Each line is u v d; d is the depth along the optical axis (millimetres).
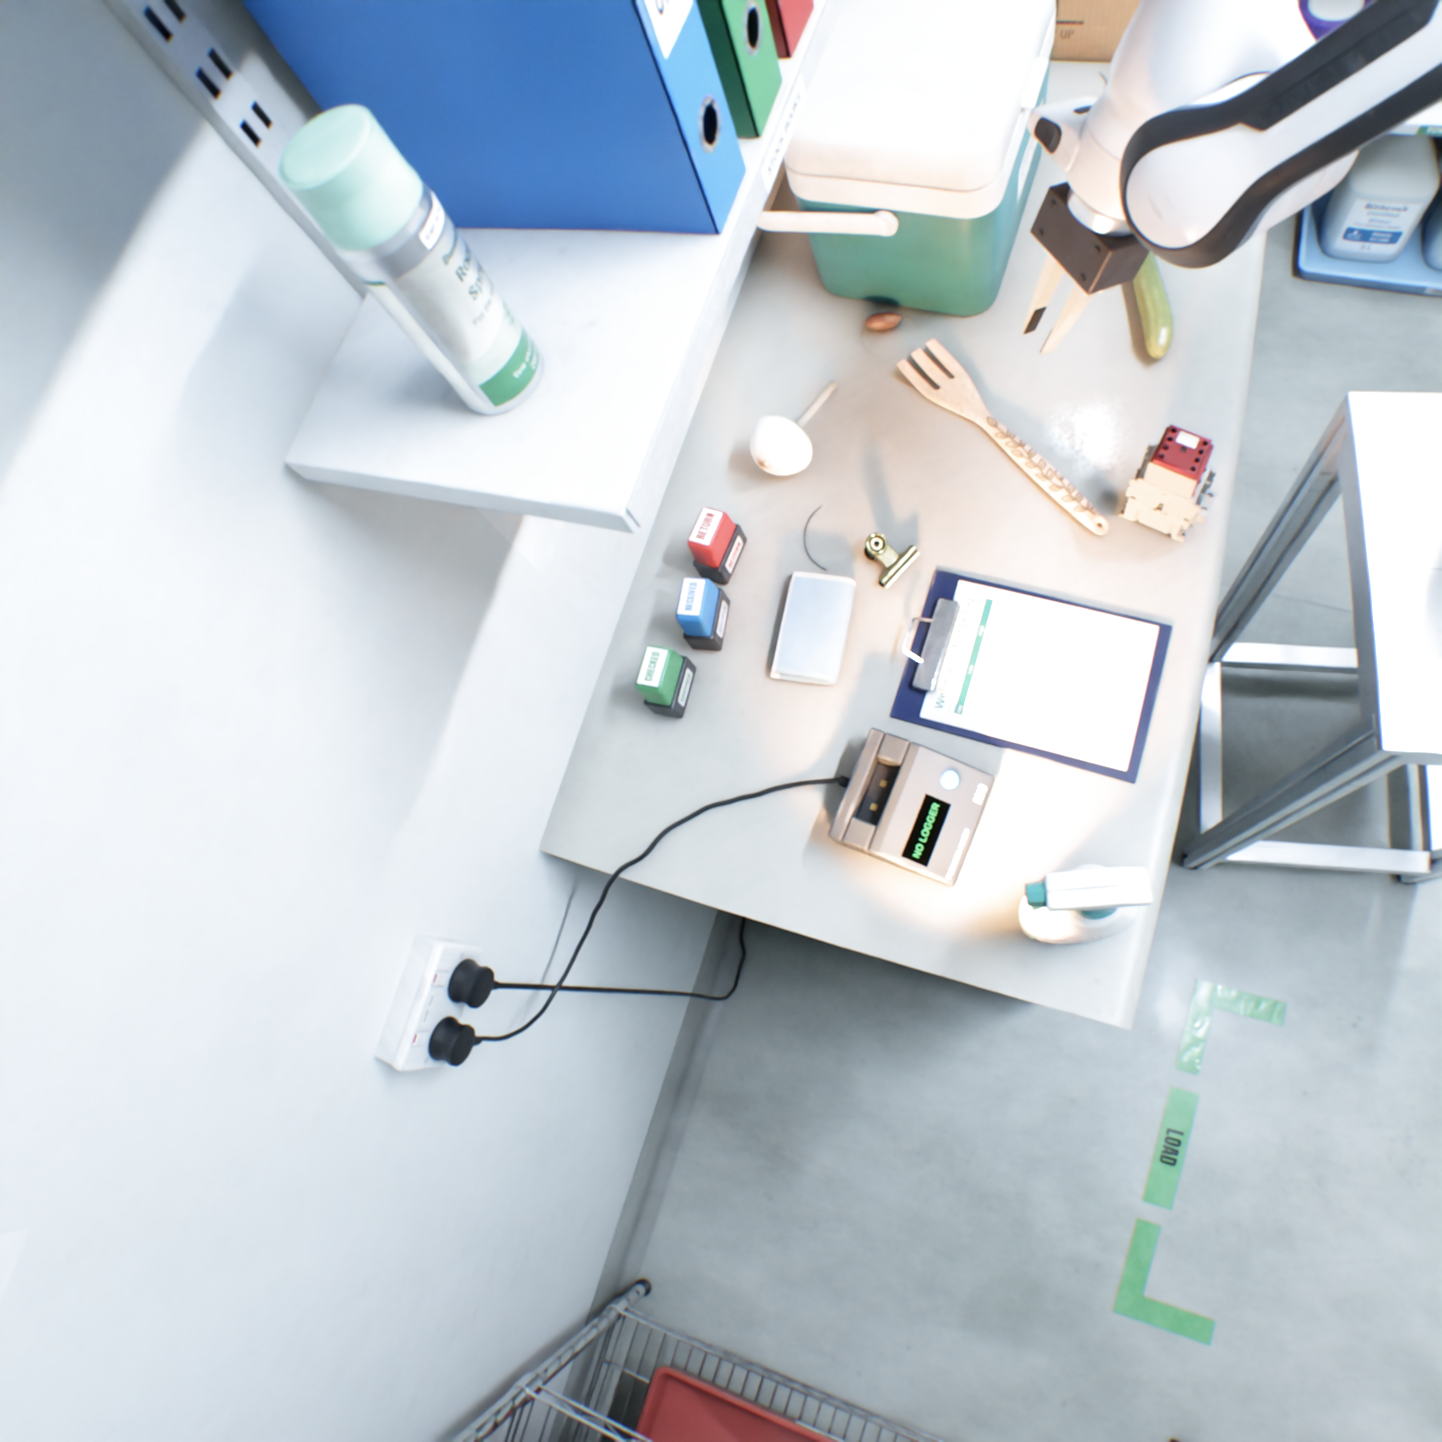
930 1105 1595
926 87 831
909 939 850
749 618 986
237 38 433
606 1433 1101
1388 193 1673
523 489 471
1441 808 1394
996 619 913
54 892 454
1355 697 1605
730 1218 1619
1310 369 1808
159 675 492
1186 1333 1380
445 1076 887
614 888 1188
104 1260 527
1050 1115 1539
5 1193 456
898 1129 1596
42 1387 502
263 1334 689
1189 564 884
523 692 872
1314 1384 1316
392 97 448
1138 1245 1439
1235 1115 1461
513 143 461
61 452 408
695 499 1046
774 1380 1379
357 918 708
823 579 955
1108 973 796
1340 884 1523
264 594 552
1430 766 1417
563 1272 1334
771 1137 1646
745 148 507
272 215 484
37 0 349
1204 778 1510
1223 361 936
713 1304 1580
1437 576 815
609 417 471
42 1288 489
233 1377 664
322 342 544
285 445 539
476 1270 1045
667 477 1057
